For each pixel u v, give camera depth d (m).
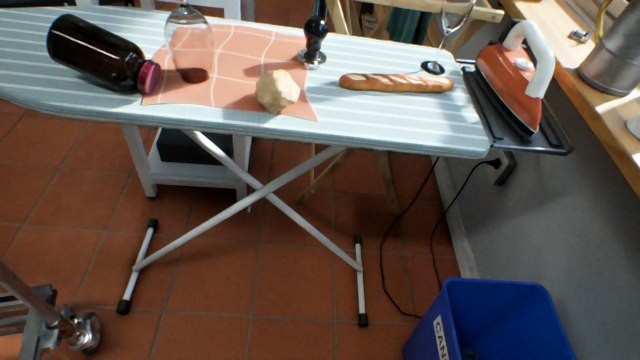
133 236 1.435
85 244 1.384
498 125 0.756
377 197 1.749
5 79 0.610
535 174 1.151
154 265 1.372
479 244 1.448
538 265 1.102
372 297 1.419
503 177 1.293
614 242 0.852
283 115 0.653
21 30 0.705
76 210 1.470
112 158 1.667
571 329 0.955
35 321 0.935
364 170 1.851
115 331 1.206
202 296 1.325
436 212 1.743
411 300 1.437
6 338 1.145
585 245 0.935
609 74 0.722
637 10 0.657
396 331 1.347
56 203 1.477
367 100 0.719
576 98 0.748
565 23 0.960
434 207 1.761
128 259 1.372
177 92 0.650
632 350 0.785
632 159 0.614
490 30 1.499
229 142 1.482
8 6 2.096
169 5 2.638
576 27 0.954
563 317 0.986
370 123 0.674
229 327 1.270
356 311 1.374
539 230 1.111
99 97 0.615
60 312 0.931
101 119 0.612
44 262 1.317
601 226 0.892
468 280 0.990
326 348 1.272
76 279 1.295
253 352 1.229
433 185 1.855
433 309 1.035
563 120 1.049
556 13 0.998
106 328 1.208
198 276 1.371
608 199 0.879
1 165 1.555
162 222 1.494
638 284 0.786
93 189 1.546
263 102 0.622
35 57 0.658
